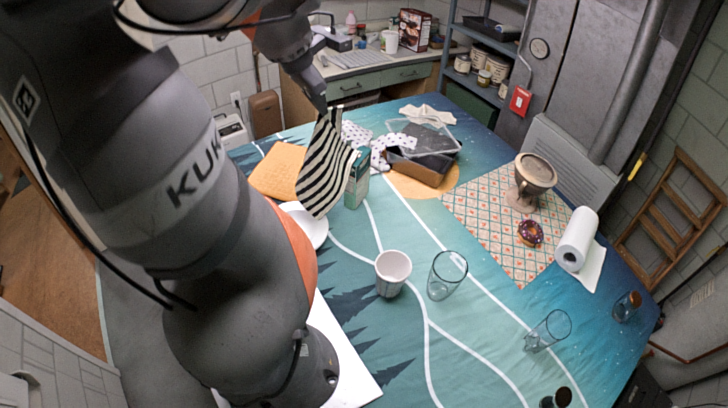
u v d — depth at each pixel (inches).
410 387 24.25
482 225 36.72
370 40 76.01
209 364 10.30
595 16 29.22
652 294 52.28
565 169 44.53
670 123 38.28
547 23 38.07
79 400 27.98
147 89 5.47
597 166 38.99
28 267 58.72
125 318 57.32
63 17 3.36
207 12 8.84
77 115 4.47
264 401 21.23
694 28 24.51
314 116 69.49
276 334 11.88
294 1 15.35
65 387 26.34
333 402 22.75
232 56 67.88
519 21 62.88
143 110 5.49
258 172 40.61
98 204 5.41
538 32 40.58
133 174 5.62
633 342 24.59
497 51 74.16
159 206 6.42
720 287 26.08
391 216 37.33
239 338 10.74
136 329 56.14
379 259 28.84
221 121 72.47
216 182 8.07
